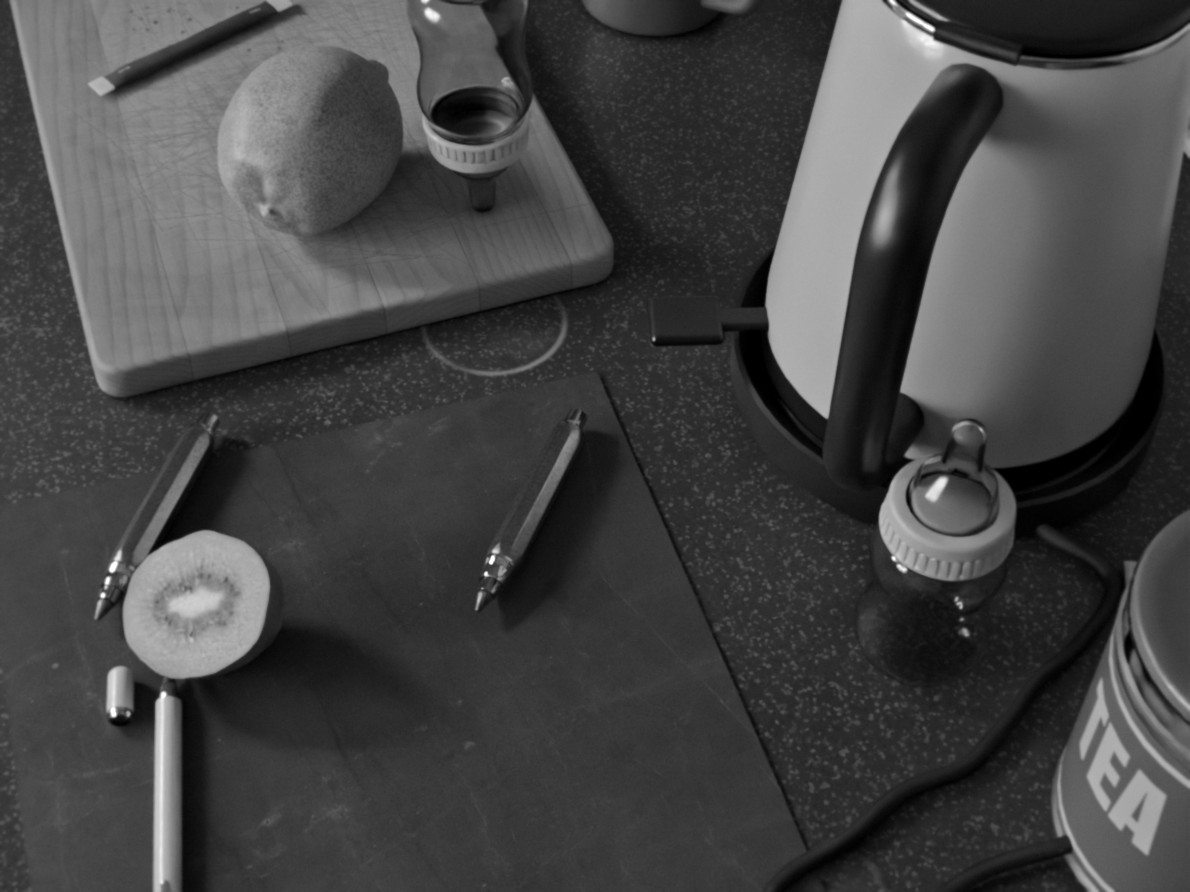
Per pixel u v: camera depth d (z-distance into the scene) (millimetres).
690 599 684
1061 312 638
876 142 618
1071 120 582
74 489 718
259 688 656
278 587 641
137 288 772
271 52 884
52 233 822
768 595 687
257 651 639
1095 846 589
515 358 770
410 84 867
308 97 747
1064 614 682
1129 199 614
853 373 589
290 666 662
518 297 788
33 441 737
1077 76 572
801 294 689
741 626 678
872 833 619
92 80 869
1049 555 701
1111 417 698
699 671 662
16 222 827
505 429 741
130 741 640
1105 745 566
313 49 772
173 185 817
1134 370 691
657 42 920
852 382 591
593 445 736
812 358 695
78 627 673
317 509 712
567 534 705
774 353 726
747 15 937
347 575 691
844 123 632
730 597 687
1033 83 574
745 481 725
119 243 791
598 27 929
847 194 642
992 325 640
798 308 694
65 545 699
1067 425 680
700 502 718
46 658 664
